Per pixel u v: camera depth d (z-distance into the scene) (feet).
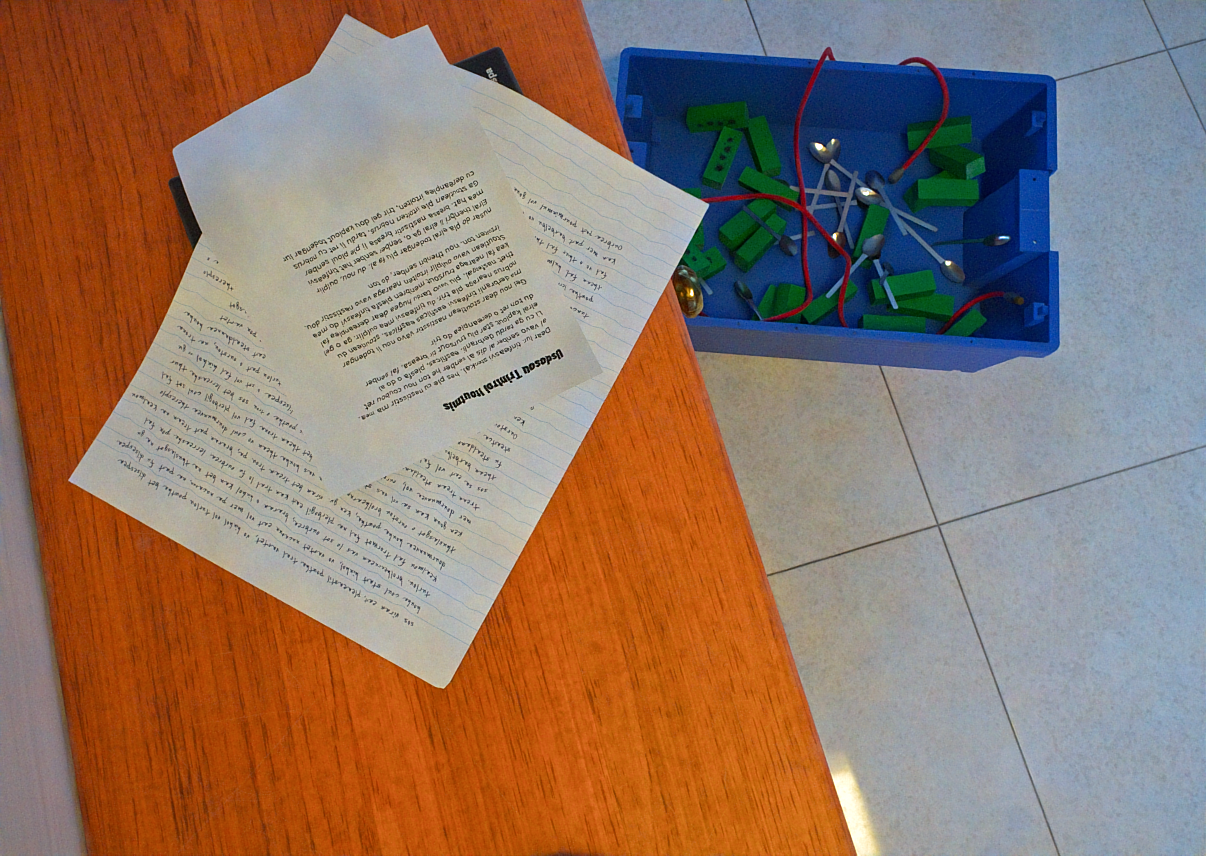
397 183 1.531
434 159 1.537
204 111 1.642
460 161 1.541
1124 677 4.102
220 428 1.518
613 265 1.566
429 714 1.420
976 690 4.100
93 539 1.485
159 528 1.485
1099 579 4.193
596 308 1.551
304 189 1.511
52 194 1.612
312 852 1.381
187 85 1.653
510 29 1.667
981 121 4.487
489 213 1.556
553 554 1.468
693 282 1.890
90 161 1.625
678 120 4.667
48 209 1.607
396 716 1.420
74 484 1.504
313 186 1.512
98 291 1.573
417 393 1.523
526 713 1.418
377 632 1.445
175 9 1.686
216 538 1.480
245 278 1.518
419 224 1.544
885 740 4.062
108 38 1.675
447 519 1.481
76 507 1.496
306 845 1.383
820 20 4.811
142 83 1.655
